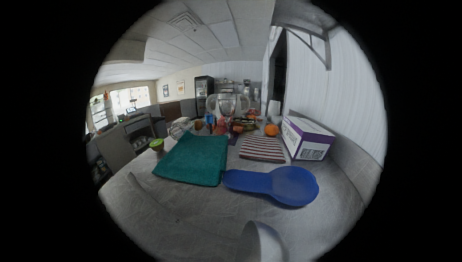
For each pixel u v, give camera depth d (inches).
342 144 6.53
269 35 47.63
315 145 7.47
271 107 22.50
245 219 3.81
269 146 11.36
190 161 7.95
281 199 4.64
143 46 28.55
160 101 182.47
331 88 8.82
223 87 144.48
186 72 140.65
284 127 13.32
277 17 6.06
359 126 4.30
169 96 171.25
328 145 6.97
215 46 72.52
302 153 8.30
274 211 4.12
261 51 81.44
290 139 10.38
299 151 8.31
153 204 3.21
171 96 170.34
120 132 21.37
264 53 85.57
